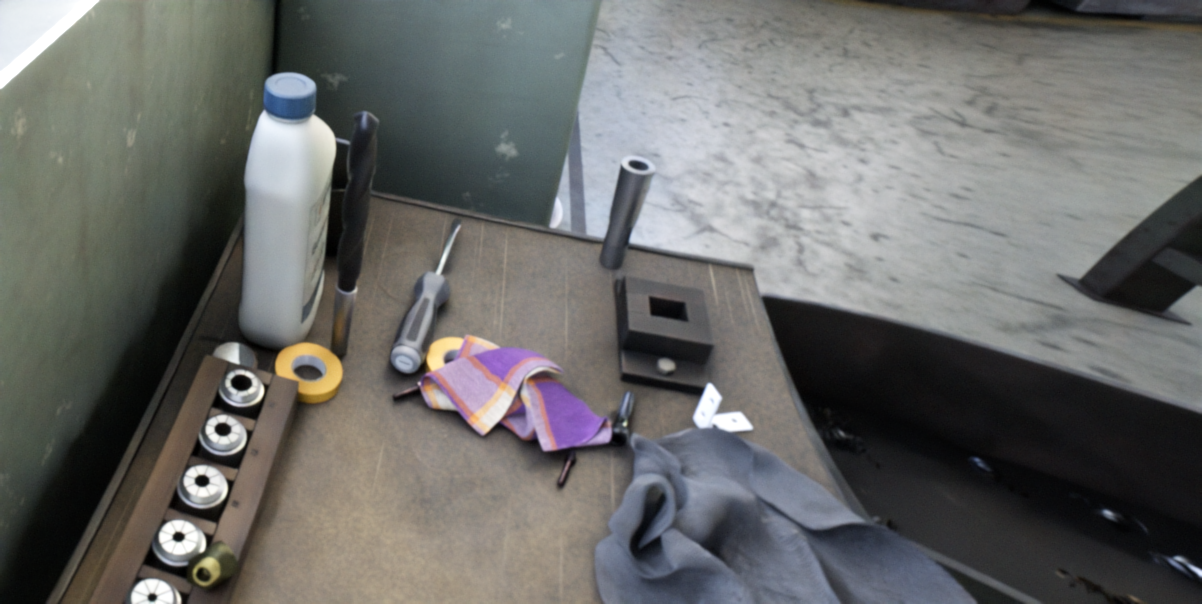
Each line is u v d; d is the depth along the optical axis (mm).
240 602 522
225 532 540
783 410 637
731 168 2494
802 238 2188
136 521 548
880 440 1319
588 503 574
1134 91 2916
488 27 960
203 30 779
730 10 3511
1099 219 2315
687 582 505
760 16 3455
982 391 1327
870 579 538
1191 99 2884
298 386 651
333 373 681
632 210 762
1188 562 1261
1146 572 1219
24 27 512
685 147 2605
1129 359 1922
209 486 557
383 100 1042
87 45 543
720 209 2320
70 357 597
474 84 992
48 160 516
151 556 538
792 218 2266
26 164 489
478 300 765
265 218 662
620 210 768
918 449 1319
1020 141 2619
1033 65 3063
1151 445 1298
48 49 493
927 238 2190
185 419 622
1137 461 1311
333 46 1038
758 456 584
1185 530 1312
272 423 618
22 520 559
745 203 2338
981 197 2358
